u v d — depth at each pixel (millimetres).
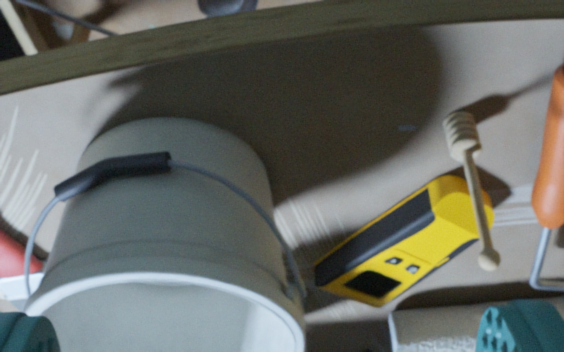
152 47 385
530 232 511
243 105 406
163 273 341
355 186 472
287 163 453
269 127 423
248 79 388
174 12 1226
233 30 376
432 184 459
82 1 1199
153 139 402
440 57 365
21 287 568
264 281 364
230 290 354
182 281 347
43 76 396
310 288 595
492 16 341
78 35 1210
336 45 363
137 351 494
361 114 410
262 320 468
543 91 381
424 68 374
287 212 501
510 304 103
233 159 411
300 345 409
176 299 512
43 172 462
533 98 387
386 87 389
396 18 353
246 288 354
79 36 1208
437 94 391
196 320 504
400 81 384
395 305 618
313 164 453
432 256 501
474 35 349
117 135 414
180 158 393
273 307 369
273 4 1206
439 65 371
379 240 492
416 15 352
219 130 418
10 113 411
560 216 429
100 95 399
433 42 356
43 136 430
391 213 488
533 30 340
